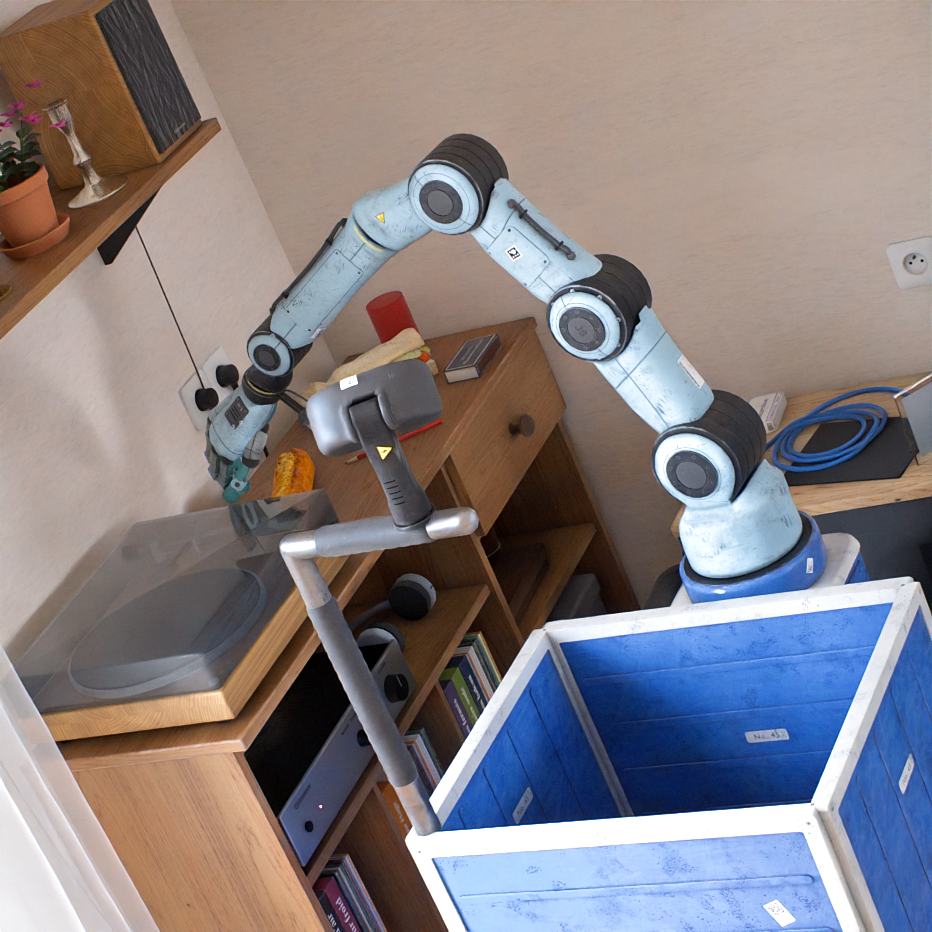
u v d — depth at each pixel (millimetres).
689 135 3816
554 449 4166
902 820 2853
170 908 3351
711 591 3200
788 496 3202
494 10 3820
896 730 2878
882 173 3733
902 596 2990
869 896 2724
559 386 4157
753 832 2700
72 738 3268
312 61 3987
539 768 3210
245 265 4095
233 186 4101
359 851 3530
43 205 3335
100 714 3223
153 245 3868
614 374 3148
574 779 3283
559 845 2827
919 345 3869
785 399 3918
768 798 3286
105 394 3693
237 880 3271
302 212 4153
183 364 3888
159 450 3793
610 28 3766
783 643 3133
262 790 3324
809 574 3196
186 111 3591
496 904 2926
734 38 3701
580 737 3321
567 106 3865
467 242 4068
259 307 4112
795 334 3939
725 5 3678
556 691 3281
